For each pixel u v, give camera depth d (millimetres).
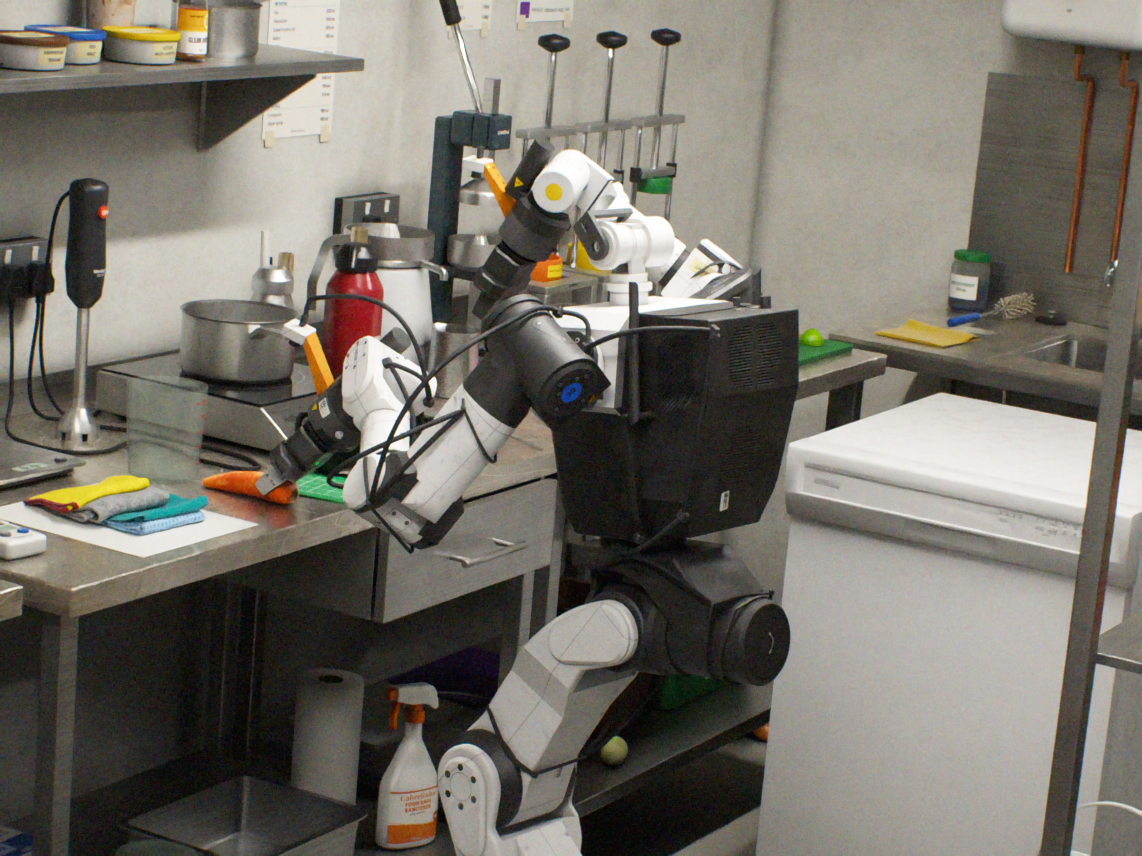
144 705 4823
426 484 3587
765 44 6339
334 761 4599
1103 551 3339
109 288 4533
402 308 4773
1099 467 3324
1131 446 4989
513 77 5456
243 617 4936
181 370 4436
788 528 6537
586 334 3597
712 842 5371
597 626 3745
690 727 5268
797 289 6431
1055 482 4660
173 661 4871
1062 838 3421
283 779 4807
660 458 3629
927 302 6268
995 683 4684
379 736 5029
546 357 3514
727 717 5345
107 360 4532
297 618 5172
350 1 4949
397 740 5049
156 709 4855
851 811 4860
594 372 3533
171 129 4592
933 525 4678
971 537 4647
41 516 3802
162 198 4605
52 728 3574
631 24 5807
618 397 3614
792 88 6361
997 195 6141
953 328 5858
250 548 3798
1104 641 3445
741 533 6604
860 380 5420
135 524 3752
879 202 6292
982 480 4633
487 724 3949
